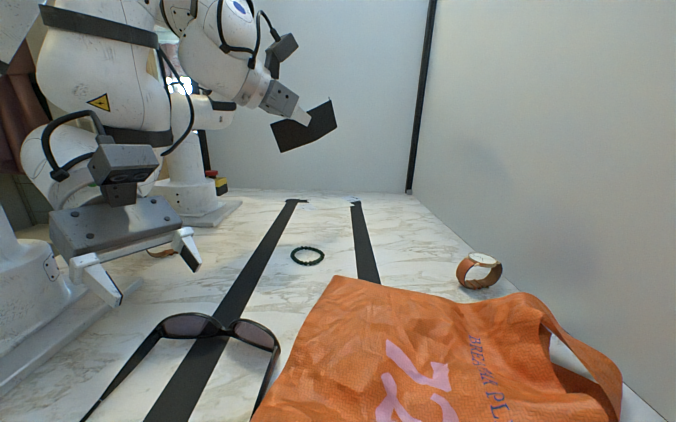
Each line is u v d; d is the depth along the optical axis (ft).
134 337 0.950
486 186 1.622
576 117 1.025
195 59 1.146
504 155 1.457
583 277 0.978
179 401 0.736
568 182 1.052
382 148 3.095
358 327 0.942
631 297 0.820
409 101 2.913
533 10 1.268
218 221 2.061
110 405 0.721
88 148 0.921
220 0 1.030
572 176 1.035
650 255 0.773
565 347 0.968
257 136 3.046
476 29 1.791
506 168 1.437
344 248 1.709
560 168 1.091
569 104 1.057
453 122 2.106
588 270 0.960
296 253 1.621
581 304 0.983
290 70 2.804
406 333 0.937
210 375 0.815
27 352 0.829
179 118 1.913
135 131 1.059
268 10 2.614
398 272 1.441
